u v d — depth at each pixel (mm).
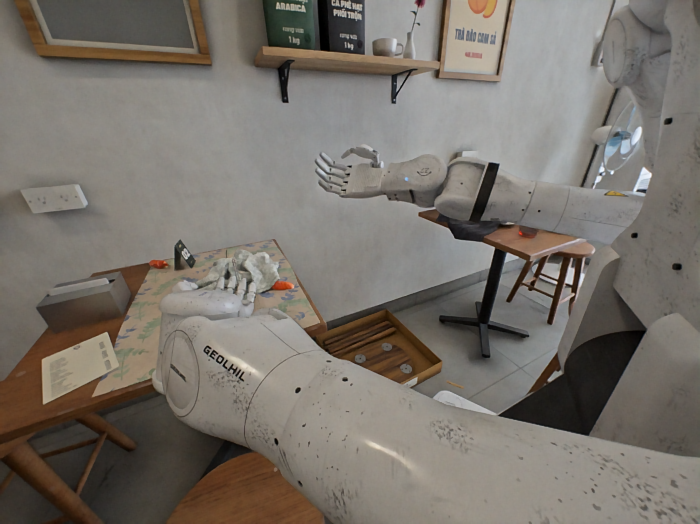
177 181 921
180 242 863
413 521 105
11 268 818
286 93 947
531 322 1581
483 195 452
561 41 1430
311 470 135
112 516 824
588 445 115
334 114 1063
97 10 686
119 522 811
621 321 327
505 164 1619
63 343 568
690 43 210
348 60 855
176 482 903
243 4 814
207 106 875
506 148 1568
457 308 1722
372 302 1583
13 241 796
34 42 655
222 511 485
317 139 1072
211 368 181
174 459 967
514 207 446
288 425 149
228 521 472
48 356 535
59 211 816
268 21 782
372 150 558
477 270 1933
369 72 1037
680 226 213
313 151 1084
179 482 903
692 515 85
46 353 542
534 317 1621
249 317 252
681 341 194
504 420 134
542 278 1993
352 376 164
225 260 804
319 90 1004
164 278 810
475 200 456
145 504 850
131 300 709
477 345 1429
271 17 760
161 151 869
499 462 108
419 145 1295
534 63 1408
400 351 1370
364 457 124
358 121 1117
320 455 134
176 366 206
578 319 355
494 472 105
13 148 723
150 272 848
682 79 217
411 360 1318
